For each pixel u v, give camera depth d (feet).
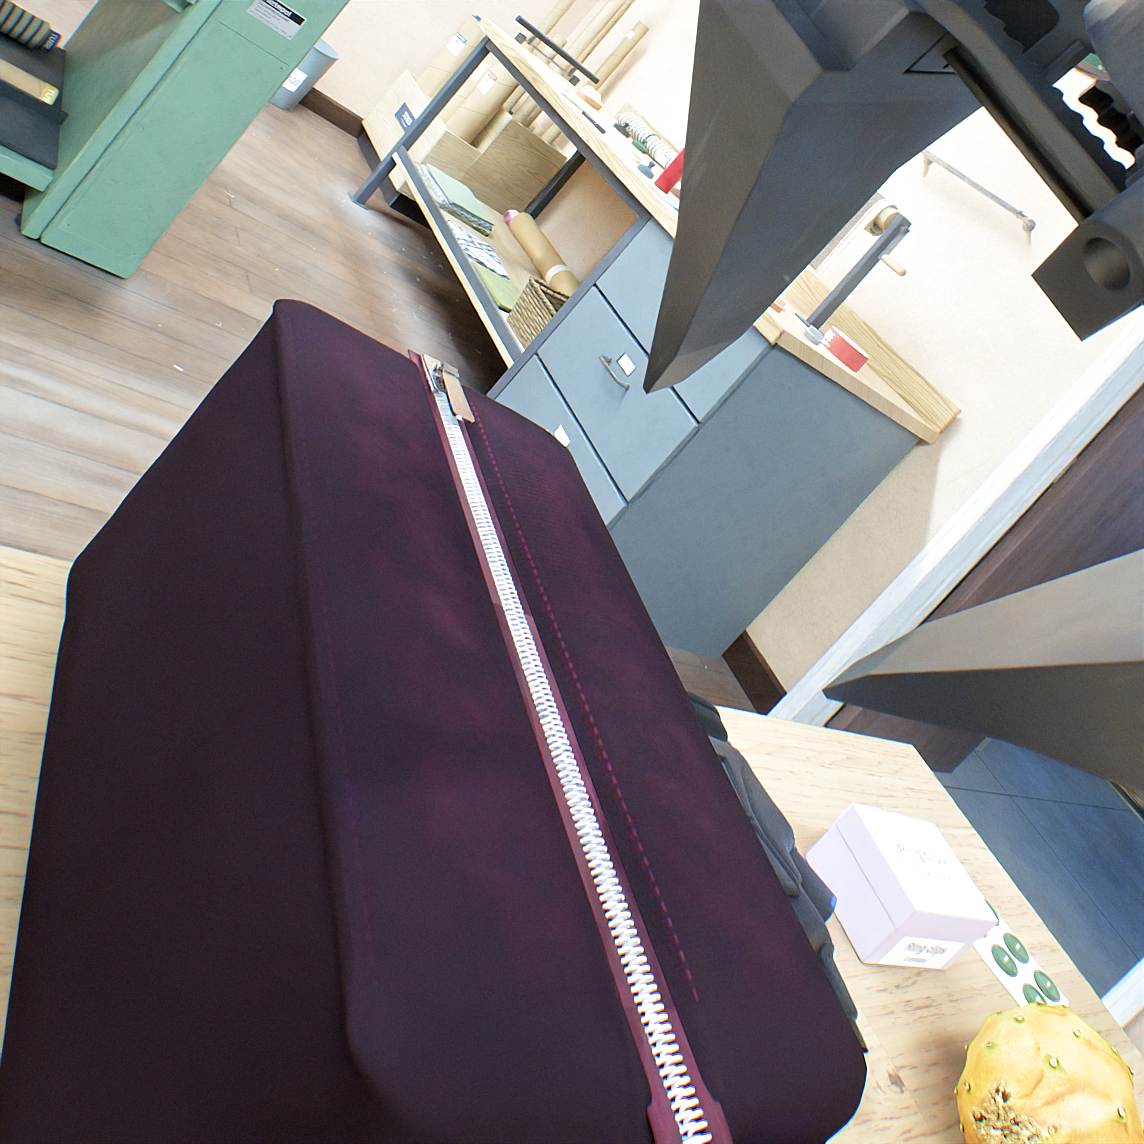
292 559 0.649
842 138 0.458
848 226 8.879
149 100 6.818
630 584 0.924
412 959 0.437
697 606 8.590
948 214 10.119
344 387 0.838
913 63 0.438
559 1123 0.430
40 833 0.682
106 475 5.534
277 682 0.578
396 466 0.777
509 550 0.839
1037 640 0.409
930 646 0.475
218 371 7.266
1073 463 8.660
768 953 0.596
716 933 0.582
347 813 0.488
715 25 0.424
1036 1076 1.144
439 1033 0.418
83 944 0.556
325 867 0.470
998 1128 1.114
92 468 5.499
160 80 6.818
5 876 0.710
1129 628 0.372
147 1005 0.487
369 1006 0.411
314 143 13.781
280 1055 0.422
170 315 7.430
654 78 14.442
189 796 0.563
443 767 0.540
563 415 8.417
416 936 0.447
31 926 0.617
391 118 14.851
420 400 0.922
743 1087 0.513
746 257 0.494
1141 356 8.353
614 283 8.813
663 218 8.693
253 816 0.518
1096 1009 1.739
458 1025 0.425
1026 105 0.384
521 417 1.091
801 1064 0.551
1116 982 9.147
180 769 0.585
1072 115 0.391
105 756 0.659
